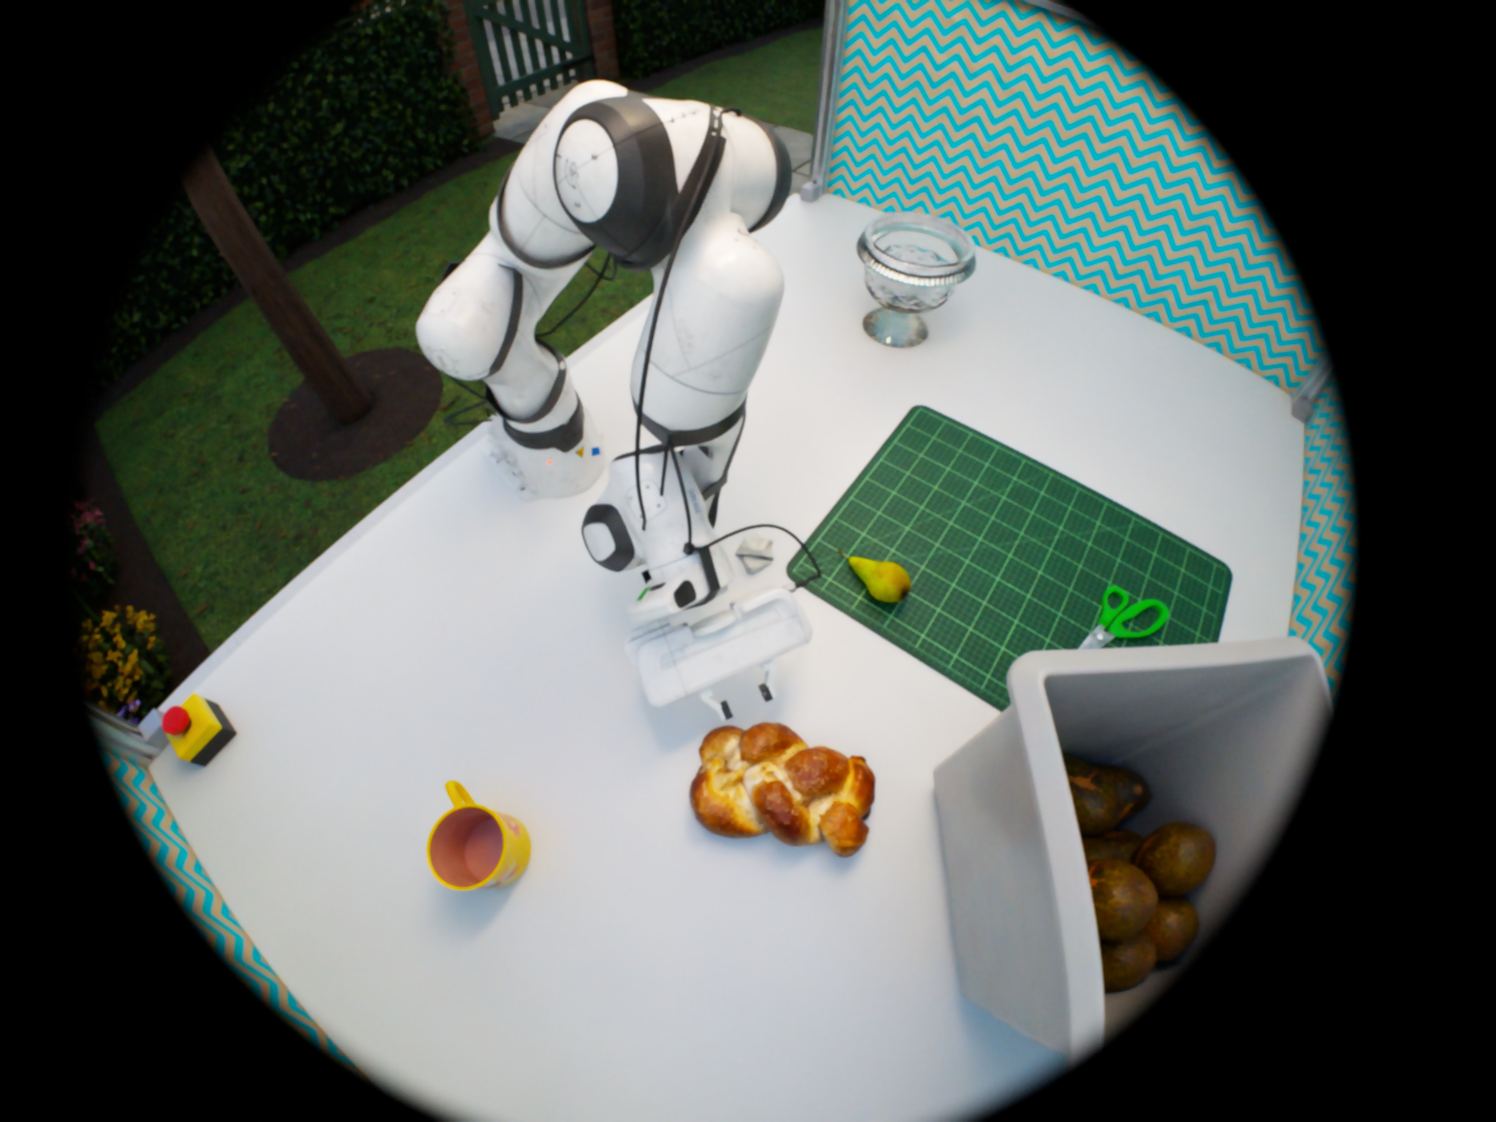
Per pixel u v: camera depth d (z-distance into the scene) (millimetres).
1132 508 878
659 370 472
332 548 875
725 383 473
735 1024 540
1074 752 601
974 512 877
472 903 606
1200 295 1044
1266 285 928
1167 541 840
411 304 2399
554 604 811
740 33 4413
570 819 657
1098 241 1113
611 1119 487
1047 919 363
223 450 1967
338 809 660
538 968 570
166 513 1813
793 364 1072
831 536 859
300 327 1673
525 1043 528
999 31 930
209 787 667
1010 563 827
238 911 584
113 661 1297
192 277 2382
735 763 641
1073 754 610
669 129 365
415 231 2761
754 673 749
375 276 2546
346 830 646
